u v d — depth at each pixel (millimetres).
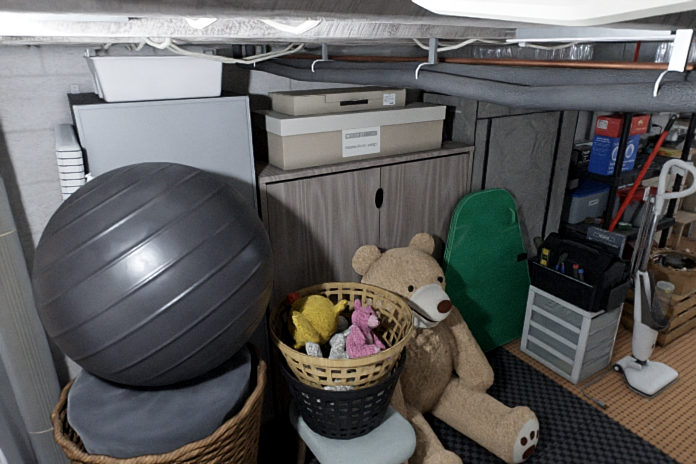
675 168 2198
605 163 2859
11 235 1448
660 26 486
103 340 1032
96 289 1005
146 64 1464
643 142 3839
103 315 1012
